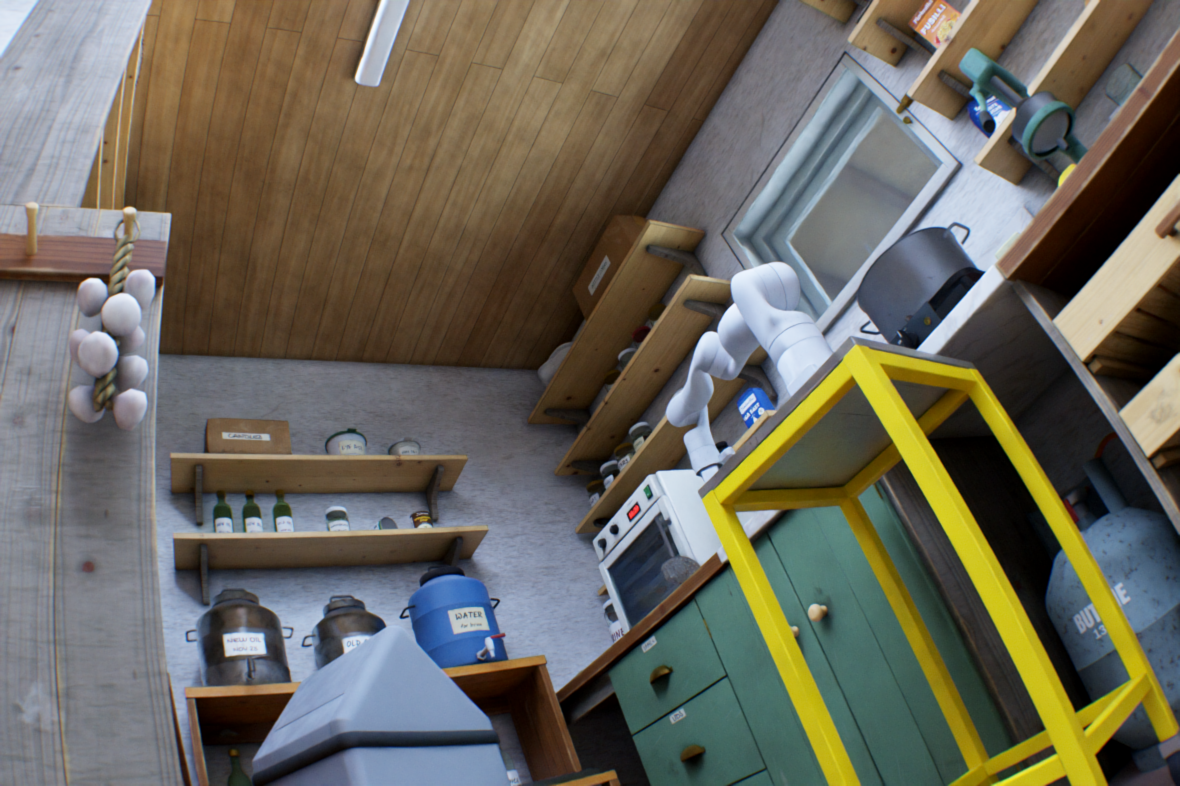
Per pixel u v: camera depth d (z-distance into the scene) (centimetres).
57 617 59.7
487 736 132.4
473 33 214.9
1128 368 106.3
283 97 208.5
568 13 219.6
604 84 245.9
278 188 233.7
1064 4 147.1
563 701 225.9
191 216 227.9
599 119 257.2
